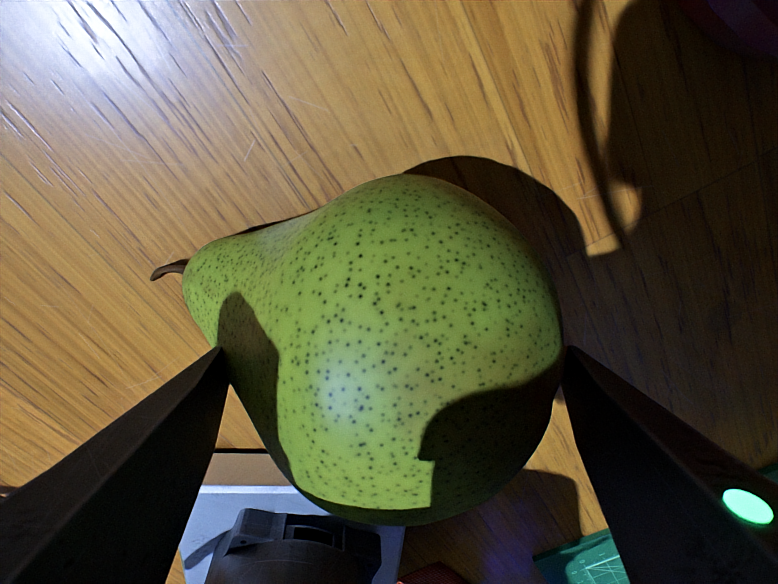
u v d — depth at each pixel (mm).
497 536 207
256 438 168
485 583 224
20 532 55
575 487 194
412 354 69
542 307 81
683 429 74
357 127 119
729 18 100
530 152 126
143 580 74
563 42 113
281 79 113
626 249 142
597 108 121
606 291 149
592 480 91
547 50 114
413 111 118
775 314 158
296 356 72
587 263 143
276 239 99
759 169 133
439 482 75
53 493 61
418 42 111
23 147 116
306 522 165
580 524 207
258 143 120
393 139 121
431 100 118
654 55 116
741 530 57
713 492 62
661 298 151
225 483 156
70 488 62
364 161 124
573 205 134
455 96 117
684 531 67
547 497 196
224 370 100
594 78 118
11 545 54
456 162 125
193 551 168
